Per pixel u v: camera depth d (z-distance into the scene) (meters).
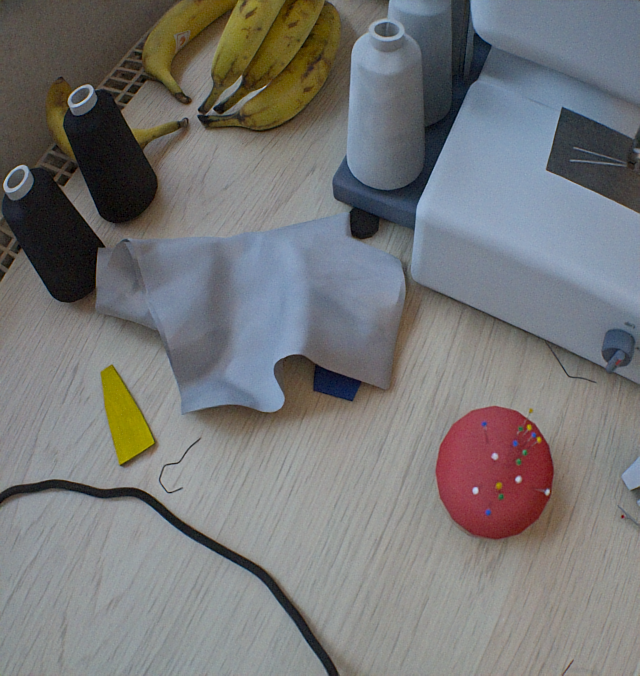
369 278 0.373
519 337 0.375
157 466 0.357
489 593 0.306
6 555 0.334
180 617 0.314
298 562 0.325
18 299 0.425
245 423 0.365
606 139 0.337
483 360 0.370
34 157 0.578
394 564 0.320
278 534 0.333
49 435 0.372
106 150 0.377
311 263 0.360
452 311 0.387
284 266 0.361
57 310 0.417
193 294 0.370
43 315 0.416
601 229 0.307
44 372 0.394
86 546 0.336
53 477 0.358
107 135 0.371
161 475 0.354
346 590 0.316
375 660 0.296
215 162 0.465
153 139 0.468
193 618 0.314
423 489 0.338
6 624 0.312
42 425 0.376
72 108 0.352
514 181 0.325
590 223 0.309
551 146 0.336
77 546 0.336
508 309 0.353
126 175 0.404
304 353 0.322
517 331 0.377
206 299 0.373
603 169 0.326
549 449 0.312
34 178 0.335
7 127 0.521
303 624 0.302
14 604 0.319
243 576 0.324
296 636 0.306
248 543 0.332
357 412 0.362
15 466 0.363
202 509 0.343
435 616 0.304
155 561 0.330
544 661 0.283
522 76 0.395
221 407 0.372
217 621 0.312
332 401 0.367
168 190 0.457
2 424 0.378
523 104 0.354
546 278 0.309
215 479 0.351
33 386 0.390
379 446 0.352
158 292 0.361
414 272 0.378
